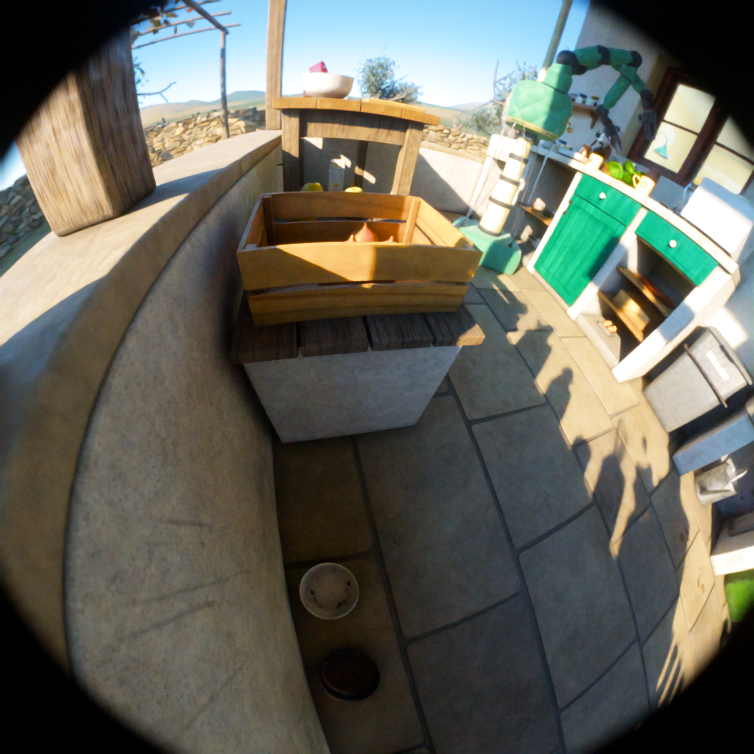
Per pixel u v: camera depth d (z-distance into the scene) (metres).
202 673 0.100
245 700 0.124
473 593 0.499
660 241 0.704
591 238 1.090
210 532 0.219
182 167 0.346
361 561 0.528
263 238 0.425
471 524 0.614
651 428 0.938
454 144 4.781
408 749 0.224
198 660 0.106
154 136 2.860
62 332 0.079
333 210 0.479
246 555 0.298
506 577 0.527
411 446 0.733
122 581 0.081
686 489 0.730
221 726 0.073
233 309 0.419
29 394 0.056
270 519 0.482
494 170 1.786
